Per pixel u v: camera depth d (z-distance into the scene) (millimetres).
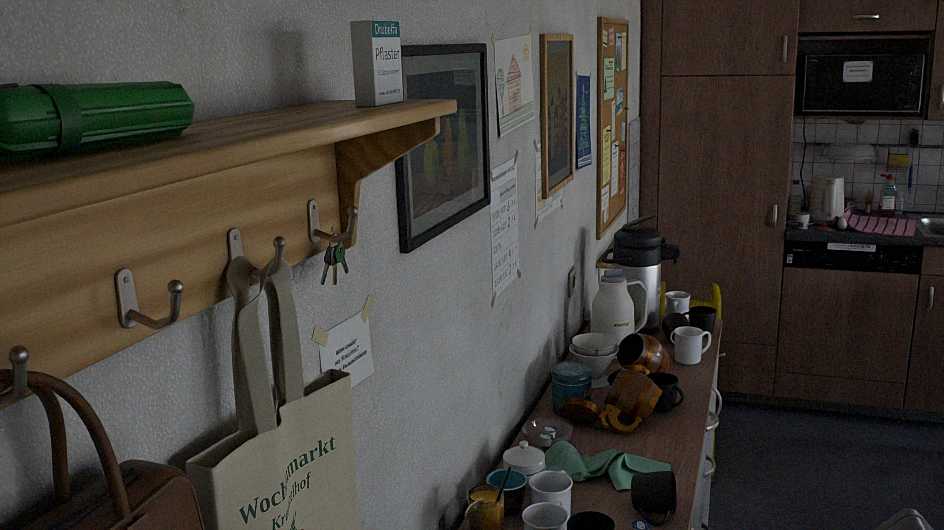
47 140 544
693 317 2607
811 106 3720
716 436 3768
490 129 1728
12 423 632
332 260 1018
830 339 3770
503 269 1875
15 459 636
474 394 1732
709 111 3692
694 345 2381
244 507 847
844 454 3552
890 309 3642
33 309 625
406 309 1363
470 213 1593
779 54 3526
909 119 3642
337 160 1071
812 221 3841
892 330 3663
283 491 896
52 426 632
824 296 3729
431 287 1464
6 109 514
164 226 764
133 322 726
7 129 514
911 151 3950
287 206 966
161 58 770
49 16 642
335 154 1070
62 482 646
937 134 3889
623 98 3290
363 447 1238
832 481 3339
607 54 2902
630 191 3639
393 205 1290
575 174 2556
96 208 682
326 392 981
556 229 2355
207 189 822
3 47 604
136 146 607
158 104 625
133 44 734
